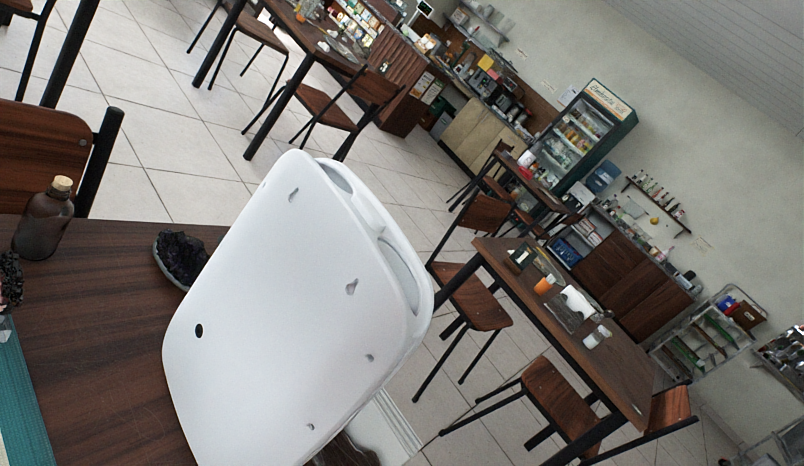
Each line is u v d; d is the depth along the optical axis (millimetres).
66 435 388
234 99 3086
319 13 5629
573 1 6317
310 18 2816
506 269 1609
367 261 334
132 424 429
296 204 383
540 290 1629
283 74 4254
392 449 484
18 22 2110
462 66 6743
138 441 421
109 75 2286
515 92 6379
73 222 553
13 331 418
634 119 5573
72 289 489
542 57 6525
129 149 1960
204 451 429
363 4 5495
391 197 3710
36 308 449
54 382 412
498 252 1704
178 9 3672
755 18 3635
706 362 5403
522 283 1612
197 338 450
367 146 4325
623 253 5467
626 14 5826
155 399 460
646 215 5776
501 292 3765
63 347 439
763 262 5144
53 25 2286
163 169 2013
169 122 2331
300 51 5385
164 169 2018
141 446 420
